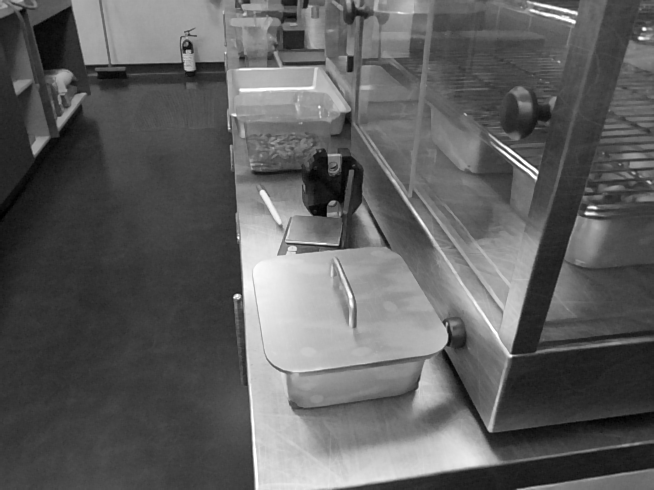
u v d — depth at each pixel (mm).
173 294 2113
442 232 550
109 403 1630
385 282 529
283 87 1383
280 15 2208
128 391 1673
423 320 478
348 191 647
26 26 3005
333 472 420
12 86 2766
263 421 462
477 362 449
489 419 434
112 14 4882
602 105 297
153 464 1448
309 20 1759
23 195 2859
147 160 3303
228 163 3278
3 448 1486
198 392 1673
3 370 1744
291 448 438
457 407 478
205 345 1860
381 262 560
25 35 2785
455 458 432
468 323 461
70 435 1526
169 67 5196
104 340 1875
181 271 2253
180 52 5034
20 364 1768
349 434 451
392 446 441
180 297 2097
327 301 501
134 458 1464
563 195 325
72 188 2942
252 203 823
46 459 1457
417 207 598
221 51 5202
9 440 1509
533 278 356
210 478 1414
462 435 452
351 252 576
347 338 456
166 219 2648
